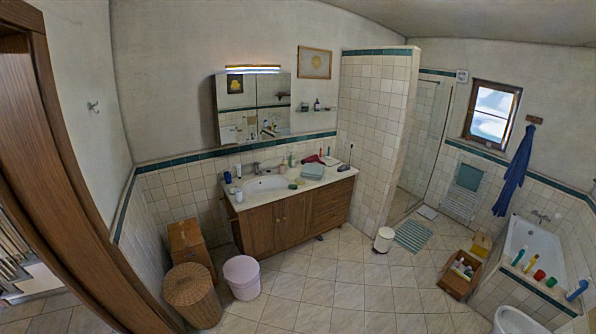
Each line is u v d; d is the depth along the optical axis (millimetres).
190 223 1690
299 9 1628
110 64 986
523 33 1085
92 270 613
